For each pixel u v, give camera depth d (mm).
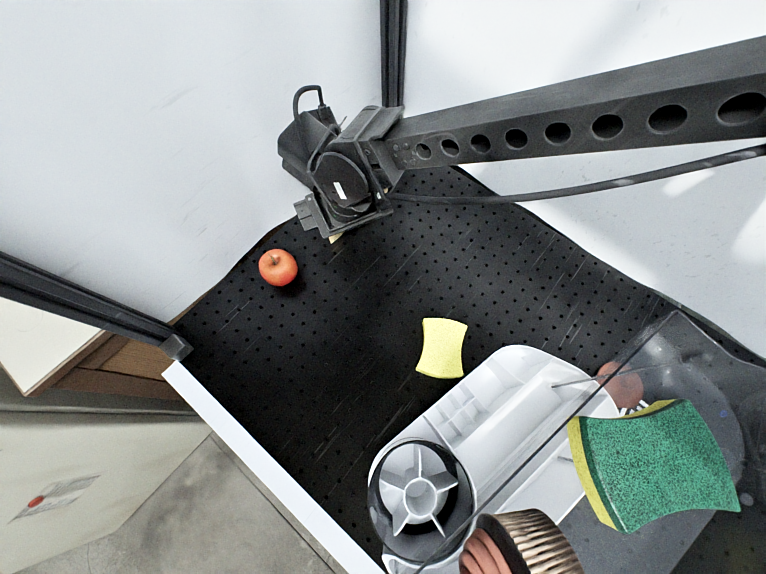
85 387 679
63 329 614
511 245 584
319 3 397
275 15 364
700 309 531
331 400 479
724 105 171
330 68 470
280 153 371
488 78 480
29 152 270
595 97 179
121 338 674
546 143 210
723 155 161
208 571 1115
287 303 536
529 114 200
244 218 519
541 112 195
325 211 485
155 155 353
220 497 1197
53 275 330
